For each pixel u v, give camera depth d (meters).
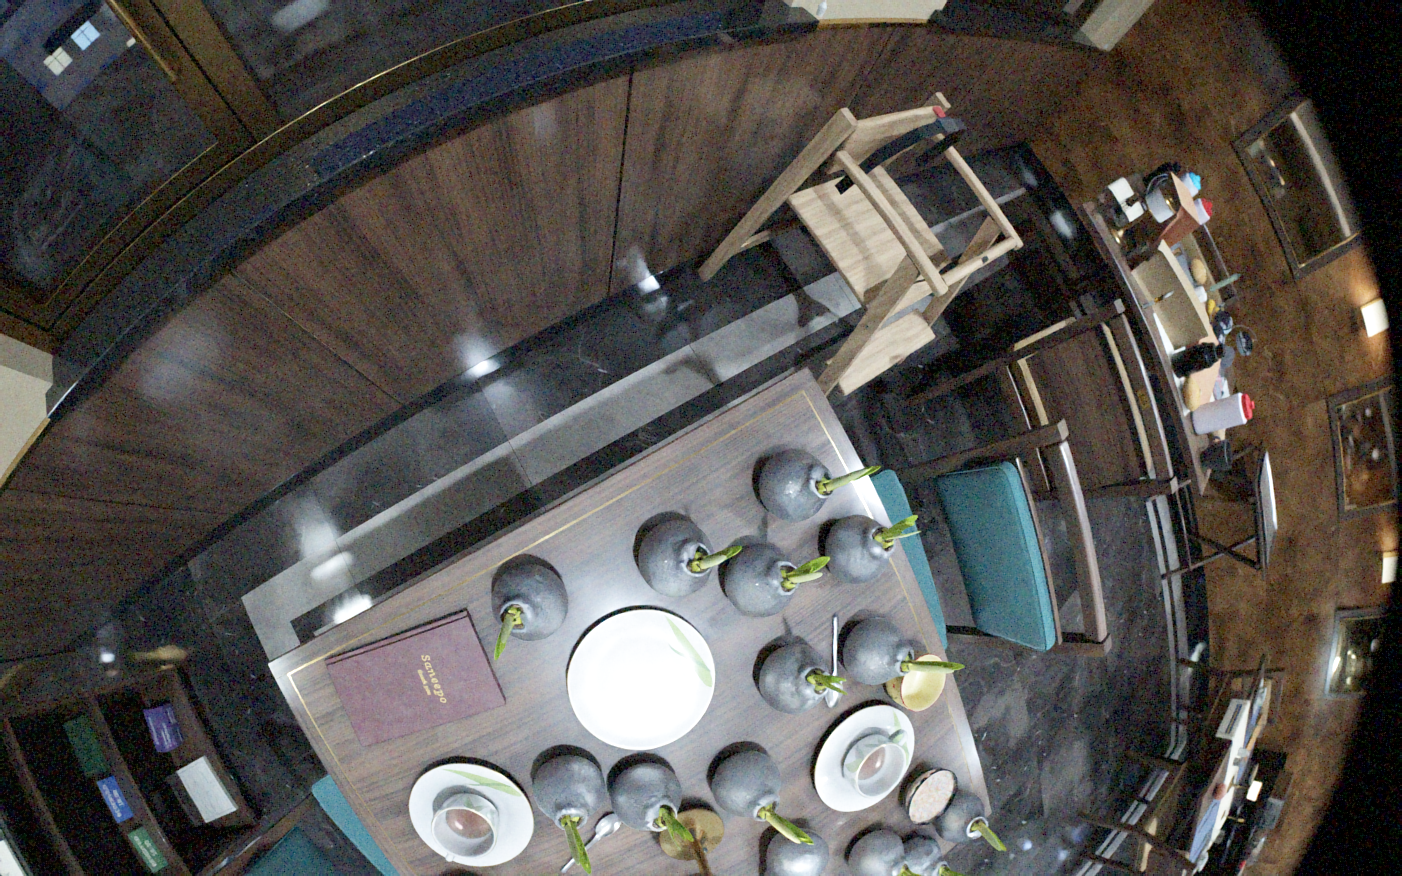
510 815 0.577
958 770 0.584
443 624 0.617
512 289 1.060
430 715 0.594
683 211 1.085
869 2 0.543
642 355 1.446
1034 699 1.291
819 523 0.638
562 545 0.635
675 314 1.463
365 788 0.589
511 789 0.577
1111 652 1.300
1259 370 0.666
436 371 1.240
